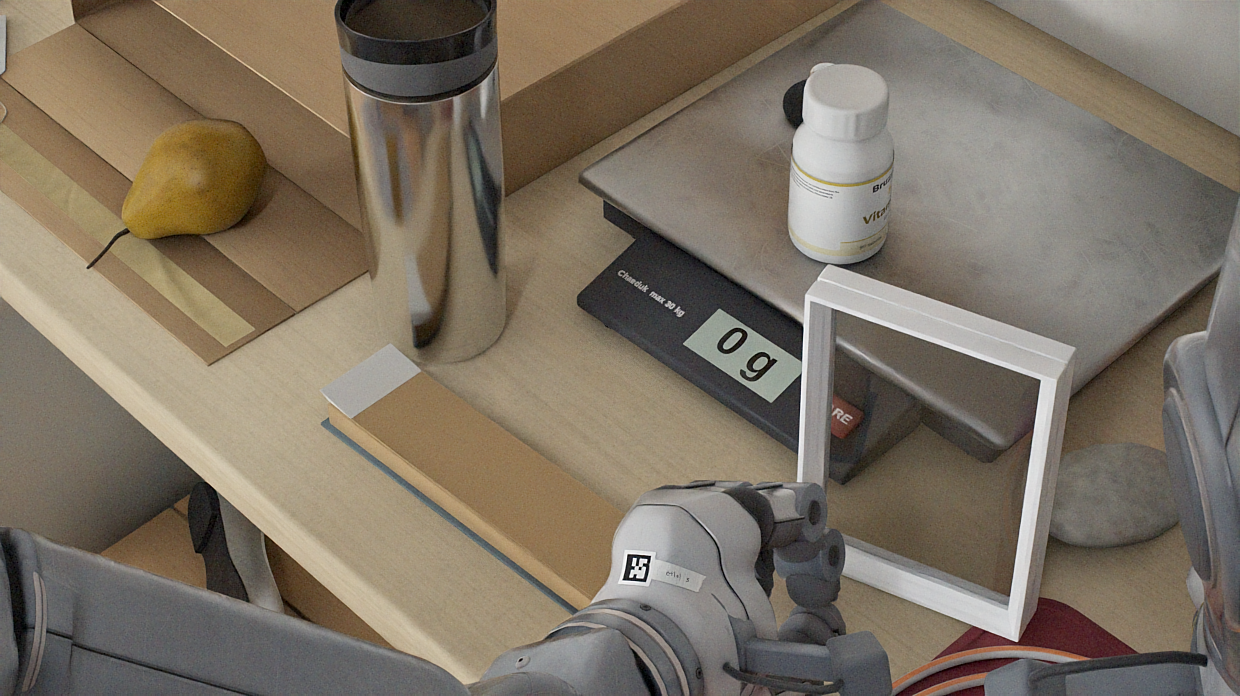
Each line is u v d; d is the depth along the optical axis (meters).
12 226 1.284
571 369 1.191
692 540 0.820
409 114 1.075
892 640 1.054
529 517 1.087
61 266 1.257
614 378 1.186
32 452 1.997
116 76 1.385
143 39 1.415
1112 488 1.077
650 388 1.180
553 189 1.300
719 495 0.837
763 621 0.834
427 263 1.140
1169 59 1.349
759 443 1.150
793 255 1.194
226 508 2.025
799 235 1.185
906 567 1.074
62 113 1.358
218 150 1.236
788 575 0.895
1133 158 1.252
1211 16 1.307
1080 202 1.224
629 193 1.233
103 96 1.370
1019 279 1.178
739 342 1.169
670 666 0.787
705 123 1.278
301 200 1.293
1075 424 1.157
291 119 1.351
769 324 1.173
